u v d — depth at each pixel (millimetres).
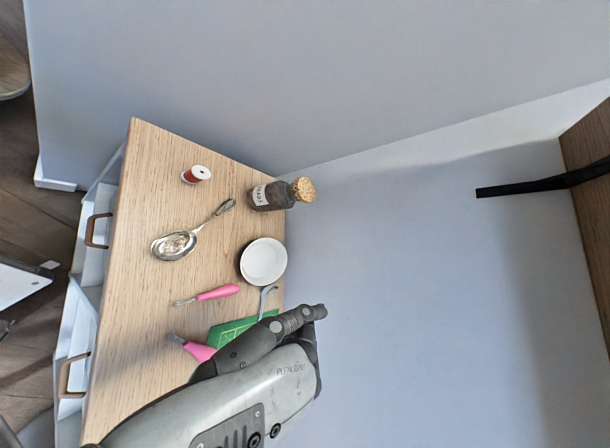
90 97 258
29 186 614
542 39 185
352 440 347
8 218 578
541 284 238
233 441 92
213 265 317
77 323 414
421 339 304
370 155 393
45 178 574
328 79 230
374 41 186
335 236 419
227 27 174
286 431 113
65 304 608
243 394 106
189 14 165
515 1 156
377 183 377
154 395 237
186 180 287
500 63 209
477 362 263
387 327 336
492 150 281
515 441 235
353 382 359
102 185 464
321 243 438
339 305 394
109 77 227
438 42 187
